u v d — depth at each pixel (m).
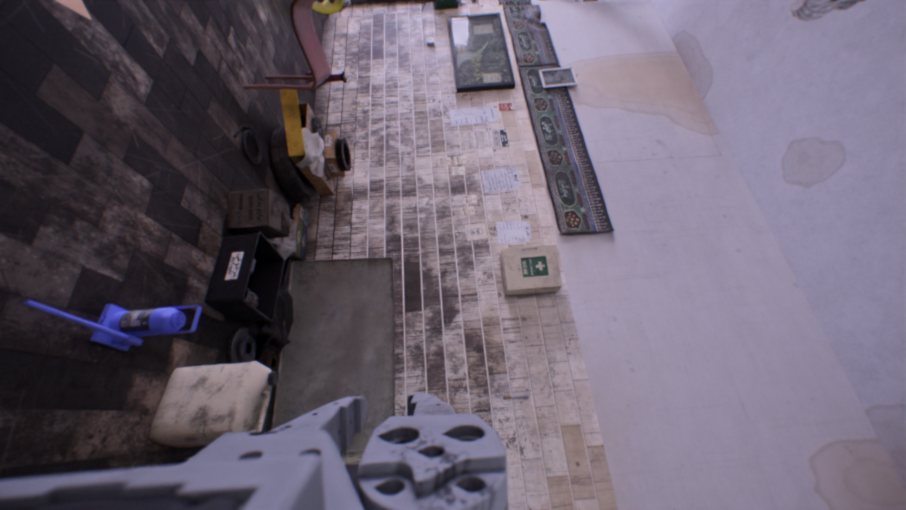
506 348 2.470
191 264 1.634
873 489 2.094
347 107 3.471
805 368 2.383
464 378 2.395
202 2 1.870
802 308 2.552
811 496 2.088
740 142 3.030
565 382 2.367
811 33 2.400
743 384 2.351
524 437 2.238
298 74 3.143
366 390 2.360
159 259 1.454
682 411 2.294
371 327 2.538
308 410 2.287
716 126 3.275
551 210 2.947
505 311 2.580
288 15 3.023
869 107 2.114
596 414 2.300
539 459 2.186
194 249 1.661
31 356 0.986
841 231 2.316
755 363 2.404
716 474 2.146
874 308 2.170
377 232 2.881
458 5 4.074
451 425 0.056
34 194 1.025
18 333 0.961
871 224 2.151
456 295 2.640
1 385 0.916
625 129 3.288
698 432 2.242
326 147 2.812
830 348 2.432
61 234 1.089
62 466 1.040
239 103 2.148
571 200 2.954
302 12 2.146
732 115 3.090
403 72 3.656
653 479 2.144
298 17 2.085
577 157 3.139
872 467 2.140
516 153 3.180
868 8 2.080
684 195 2.973
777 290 2.612
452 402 2.334
